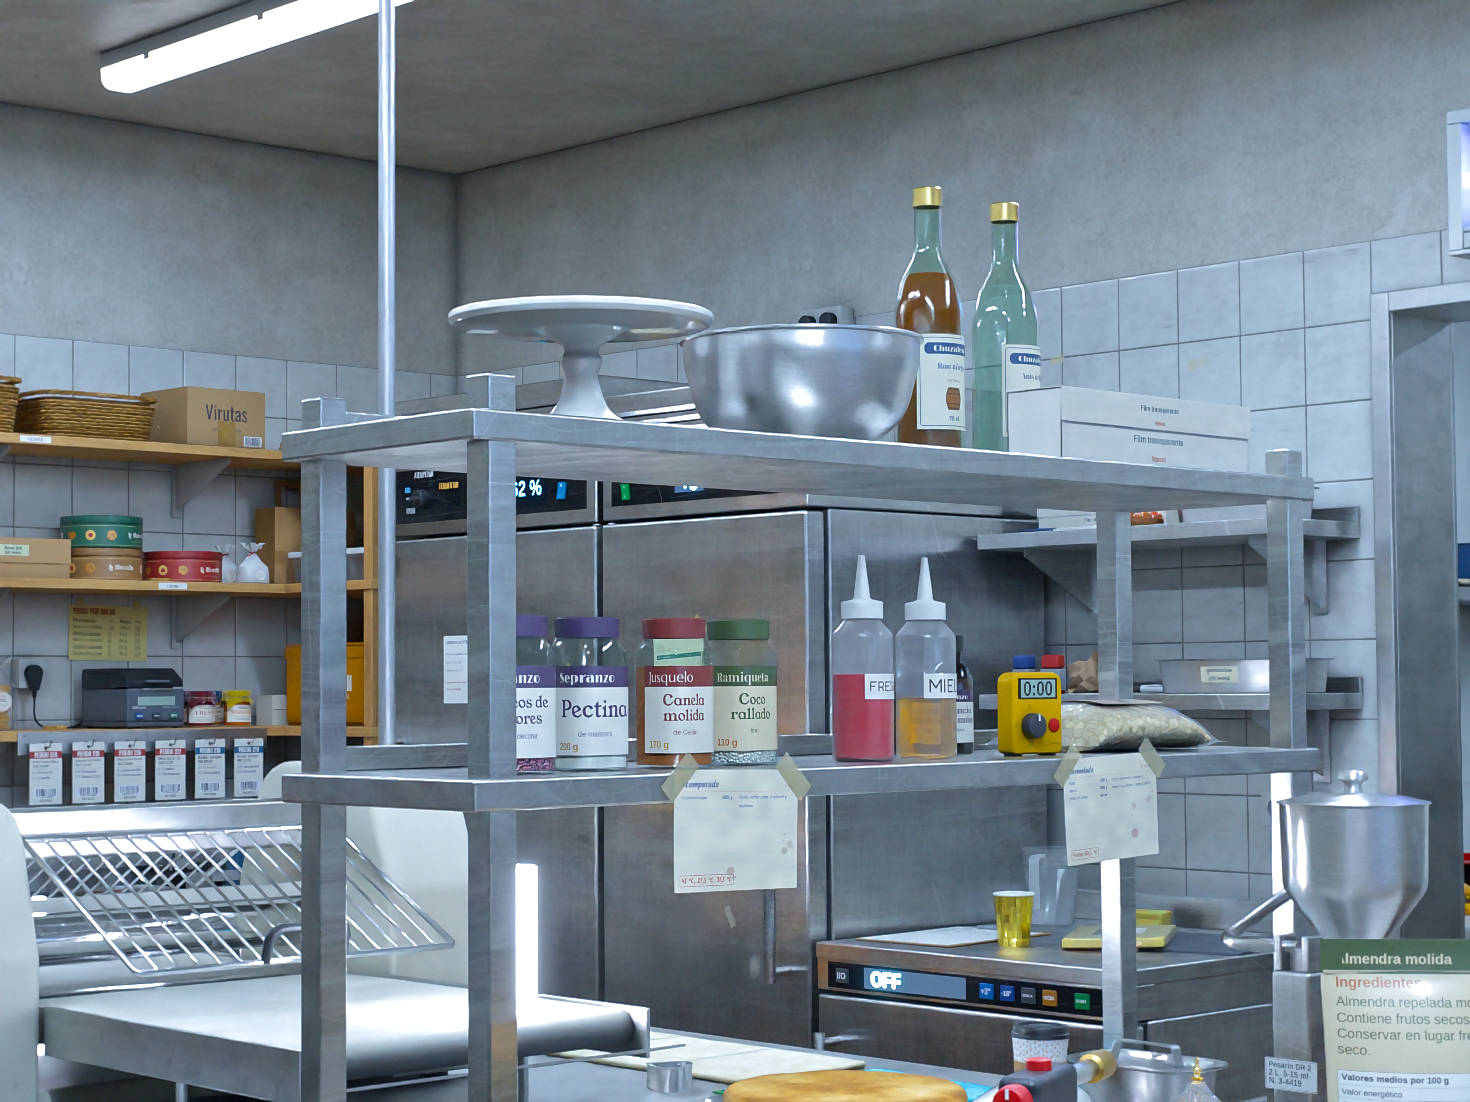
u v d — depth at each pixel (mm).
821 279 5987
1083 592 5336
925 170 5760
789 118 6078
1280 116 5078
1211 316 5182
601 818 5395
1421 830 2595
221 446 6184
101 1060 2763
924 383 2734
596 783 2179
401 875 3173
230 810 3138
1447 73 4812
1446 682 4959
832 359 2445
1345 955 2269
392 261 3388
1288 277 5051
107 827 3024
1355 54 4958
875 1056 4791
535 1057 3410
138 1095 2954
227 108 6179
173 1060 2659
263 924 3193
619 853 5328
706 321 2340
